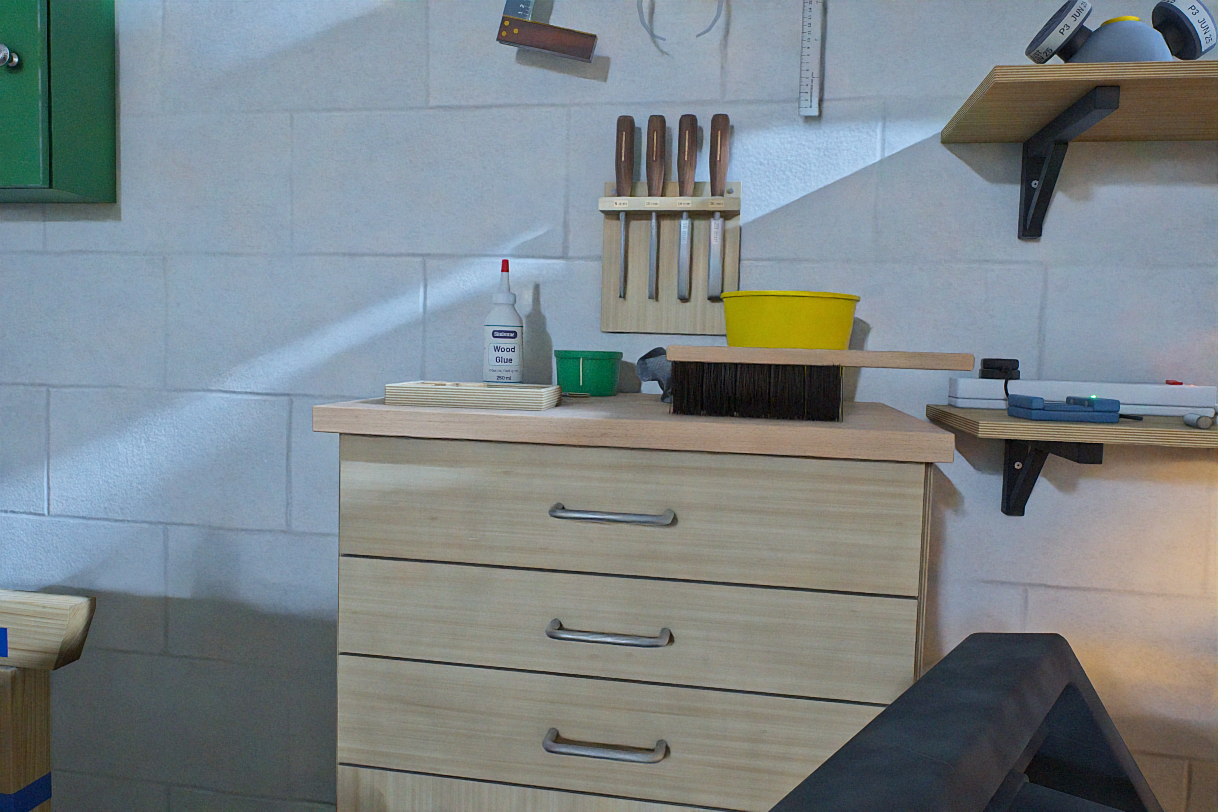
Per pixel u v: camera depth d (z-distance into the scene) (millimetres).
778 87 1226
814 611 816
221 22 1367
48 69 1280
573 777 868
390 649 894
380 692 899
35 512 1482
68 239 1438
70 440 1461
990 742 270
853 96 1209
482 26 1295
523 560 863
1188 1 924
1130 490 1178
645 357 1036
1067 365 1182
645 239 1260
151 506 1442
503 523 865
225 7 1365
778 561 819
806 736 825
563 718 866
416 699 893
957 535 1221
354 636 900
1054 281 1178
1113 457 1179
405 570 886
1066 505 1193
